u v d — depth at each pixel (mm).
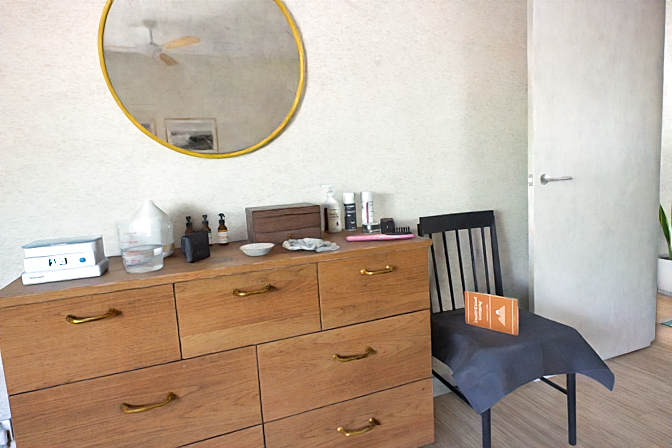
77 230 1447
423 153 1931
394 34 1822
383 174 1864
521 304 2240
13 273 1390
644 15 2180
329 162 1765
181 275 1131
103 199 1468
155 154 1516
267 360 1256
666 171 3504
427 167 1945
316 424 1335
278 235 1489
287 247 1367
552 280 2108
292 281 1262
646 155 2285
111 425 1112
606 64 2110
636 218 2301
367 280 1356
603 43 2090
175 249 1516
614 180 2209
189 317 1161
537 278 2068
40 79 1369
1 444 1395
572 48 2017
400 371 1435
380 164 1854
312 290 1289
